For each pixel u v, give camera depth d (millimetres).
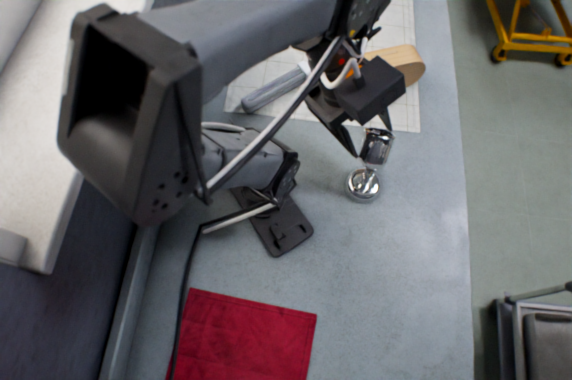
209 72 227
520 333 1150
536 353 1085
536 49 1712
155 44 200
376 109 400
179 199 266
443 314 534
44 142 375
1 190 353
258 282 554
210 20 229
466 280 554
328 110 491
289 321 531
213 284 552
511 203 1523
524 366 1111
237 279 556
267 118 666
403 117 667
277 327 528
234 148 356
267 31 258
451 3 1995
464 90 1753
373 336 523
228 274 558
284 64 714
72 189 358
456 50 1855
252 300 544
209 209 599
